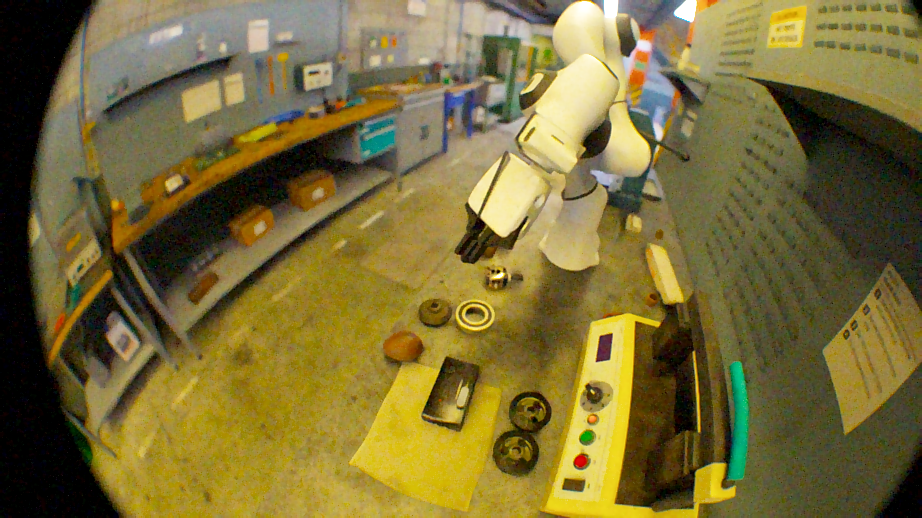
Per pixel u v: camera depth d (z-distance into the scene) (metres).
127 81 0.426
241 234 1.535
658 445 0.310
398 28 2.688
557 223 0.796
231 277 1.346
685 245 0.943
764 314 0.405
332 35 1.934
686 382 0.397
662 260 0.811
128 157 0.648
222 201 1.532
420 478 0.340
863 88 0.153
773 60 0.441
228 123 1.375
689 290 0.773
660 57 7.646
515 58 4.681
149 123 0.742
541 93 0.398
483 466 0.371
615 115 0.618
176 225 1.160
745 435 0.171
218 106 1.240
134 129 0.637
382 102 2.251
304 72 1.769
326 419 0.385
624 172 0.635
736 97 0.678
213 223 1.488
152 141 0.809
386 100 2.332
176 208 0.799
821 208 0.292
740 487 0.244
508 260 0.802
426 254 2.079
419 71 3.402
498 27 5.046
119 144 0.546
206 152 1.017
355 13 2.049
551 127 0.362
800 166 0.365
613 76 0.347
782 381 0.288
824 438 0.142
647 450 0.305
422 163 3.376
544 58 9.043
